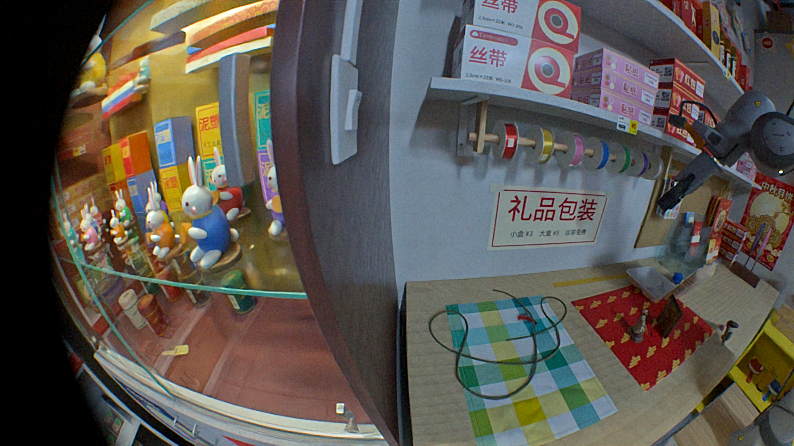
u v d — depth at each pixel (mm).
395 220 600
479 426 325
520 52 346
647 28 388
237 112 81
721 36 390
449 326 544
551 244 745
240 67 73
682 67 410
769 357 579
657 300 645
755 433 154
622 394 367
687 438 279
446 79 309
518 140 462
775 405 148
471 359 461
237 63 69
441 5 390
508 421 335
